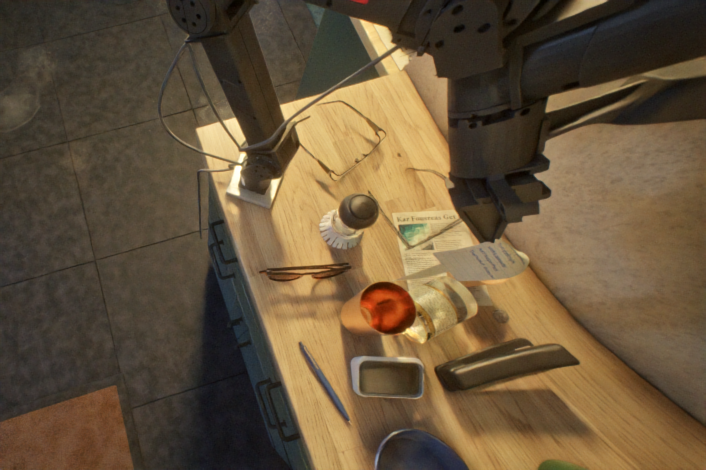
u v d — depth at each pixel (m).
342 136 0.760
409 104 0.779
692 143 0.520
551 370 0.624
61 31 1.972
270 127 0.546
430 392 0.613
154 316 1.515
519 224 0.668
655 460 0.598
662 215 0.546
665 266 0.561
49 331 1.506
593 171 0.573
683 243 0.545
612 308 0.612
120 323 1.509
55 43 1.949
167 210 1.656
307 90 1.317
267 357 0.837
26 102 1.843
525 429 0.600
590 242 0.599
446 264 0.472
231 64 0.465
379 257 0.682
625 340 0.619
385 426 0.599
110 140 1.770
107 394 1.424
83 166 1.731
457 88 0.348
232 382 1.433
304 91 1.340
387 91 0.790
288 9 1.985
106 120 1.804
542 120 0.349
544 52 0.308
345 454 0.588
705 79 0.322
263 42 1.925
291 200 0.720
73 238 1.625
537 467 0.588
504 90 0.328
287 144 0.594
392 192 0.721
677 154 0.527
